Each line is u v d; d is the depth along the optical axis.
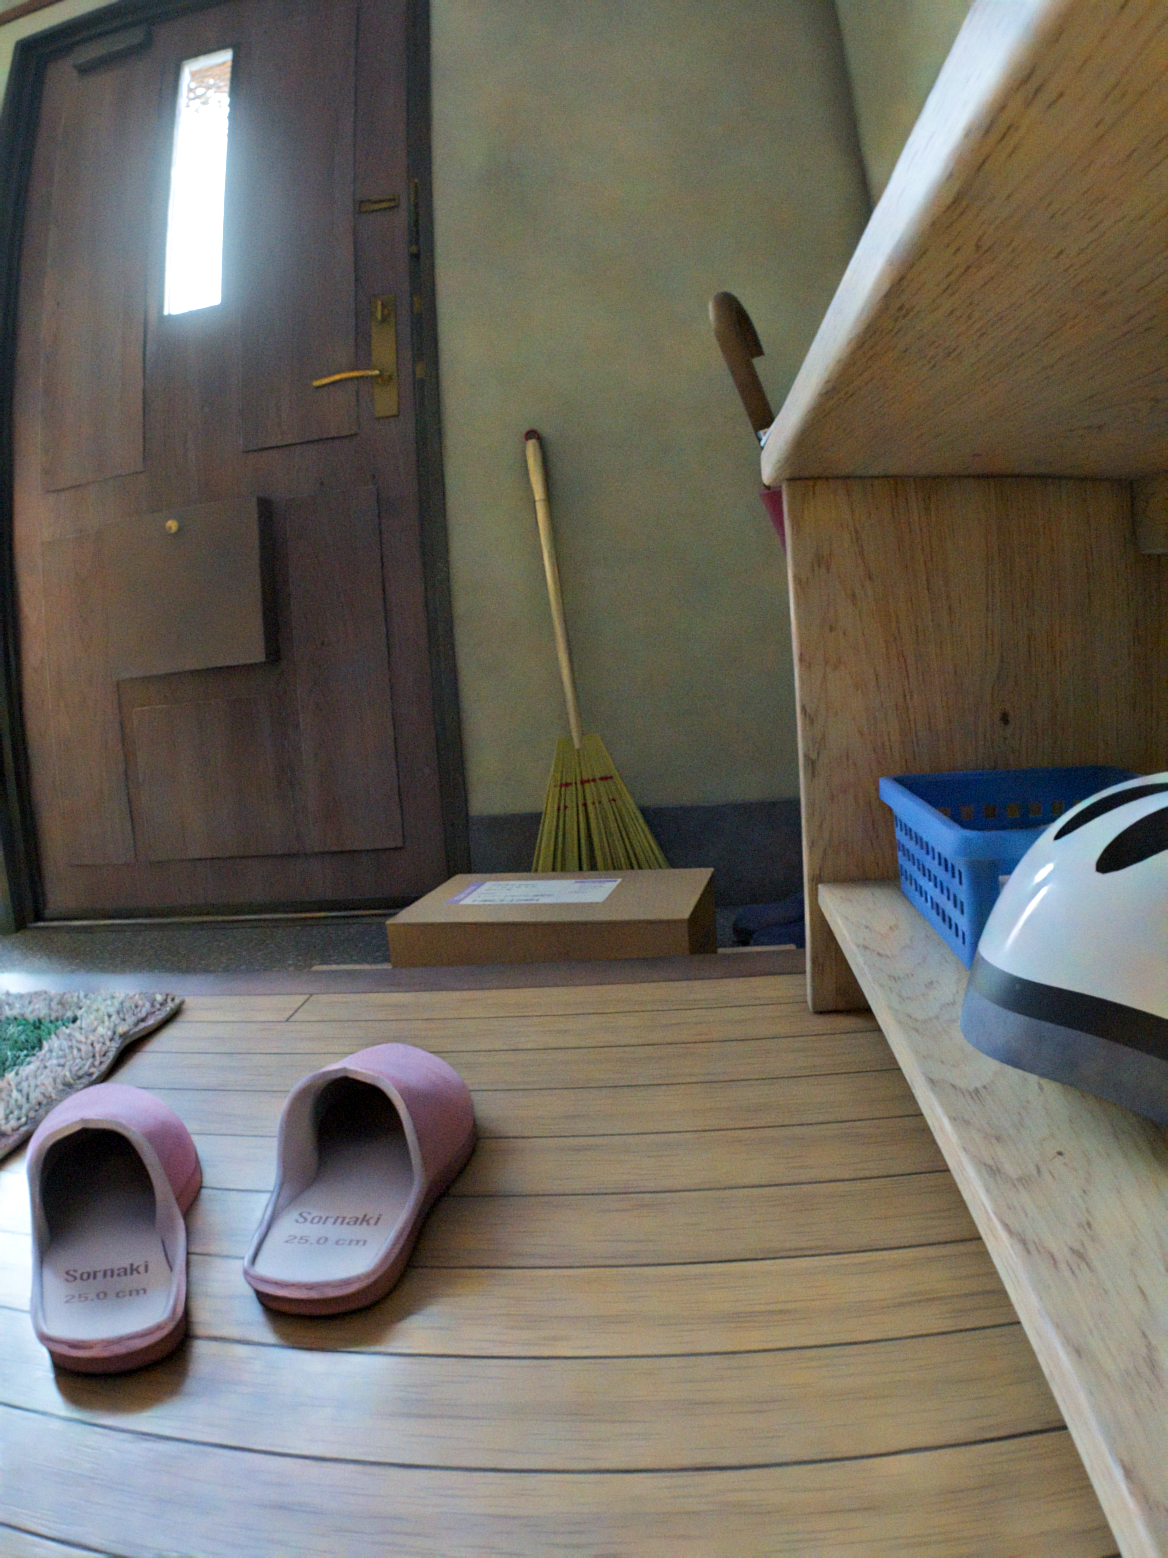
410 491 1.926
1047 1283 0.284
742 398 0.995
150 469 1.939
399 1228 0.504
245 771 2.024
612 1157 0.617
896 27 1.272
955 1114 0.407
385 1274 0.477
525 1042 0.815
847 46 1.614
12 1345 0.414
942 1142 0.407
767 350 1.781
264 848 2.048
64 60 1.774
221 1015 0.909
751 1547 0.305
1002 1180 0.350
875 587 0.774
